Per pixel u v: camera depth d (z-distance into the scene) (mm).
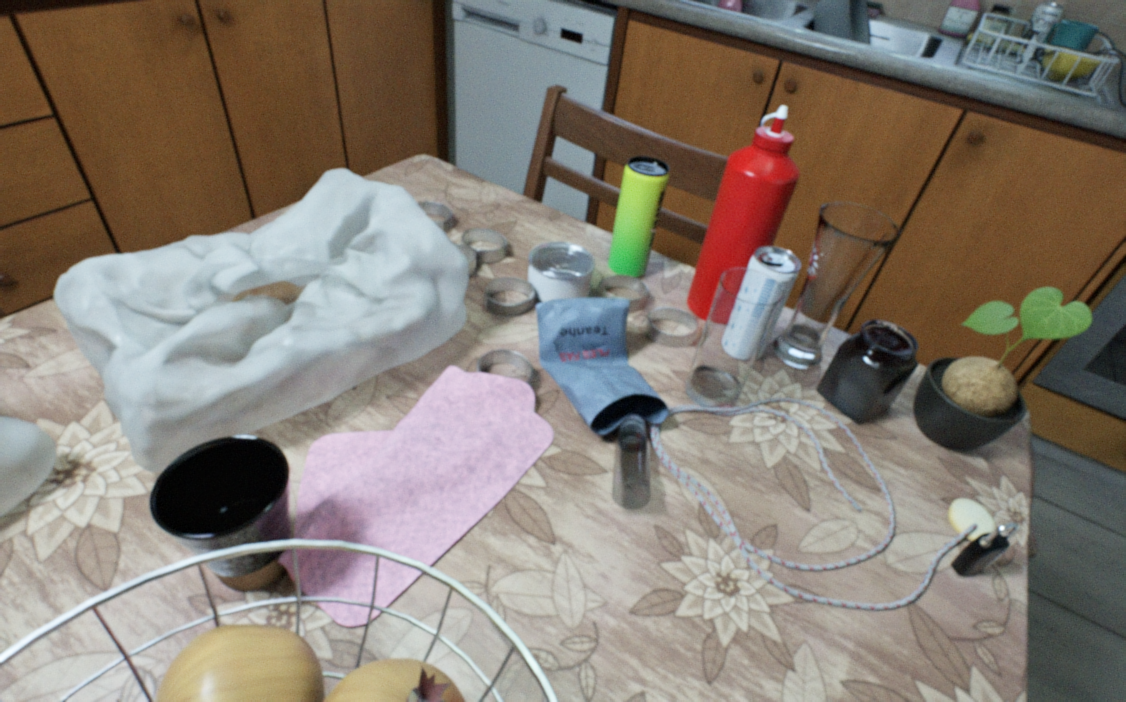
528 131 2060
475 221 905
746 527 548
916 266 1626
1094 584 1465
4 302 1287
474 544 503
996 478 632
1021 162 1386
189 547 387
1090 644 1343
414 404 613
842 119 1533
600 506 547
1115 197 1331
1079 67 1337
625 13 1677
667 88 1726
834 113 1535
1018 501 612
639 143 1021
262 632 325
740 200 668
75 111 1252
